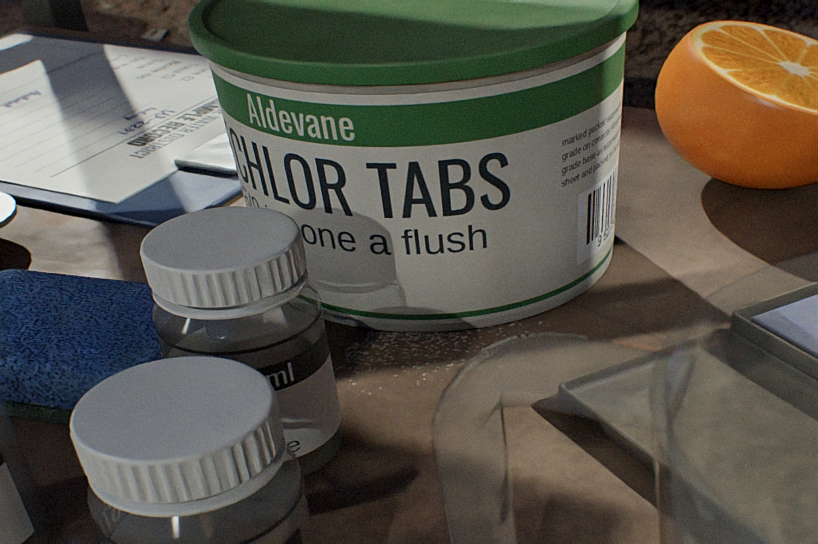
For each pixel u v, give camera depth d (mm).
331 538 361
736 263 495
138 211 570
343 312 465
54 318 434
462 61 383
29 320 434
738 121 499
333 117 404
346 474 388
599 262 482
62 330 426
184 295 339
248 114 428
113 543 277
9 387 418
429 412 415
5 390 420
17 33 854
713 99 502
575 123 424
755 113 495
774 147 501
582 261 468
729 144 508
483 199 423
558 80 407
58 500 386
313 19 437
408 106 396
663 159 593
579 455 388
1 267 536
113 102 707
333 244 443
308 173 426
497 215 429
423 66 383
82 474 397
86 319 432
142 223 561
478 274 444
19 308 443
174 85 727
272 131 423
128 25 1242
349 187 422
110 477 263
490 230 432
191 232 355
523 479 380
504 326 463
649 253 507
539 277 456
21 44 826
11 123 687
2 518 341
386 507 372
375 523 366
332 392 382
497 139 409
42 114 697
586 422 404
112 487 265
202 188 589
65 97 721
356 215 429
